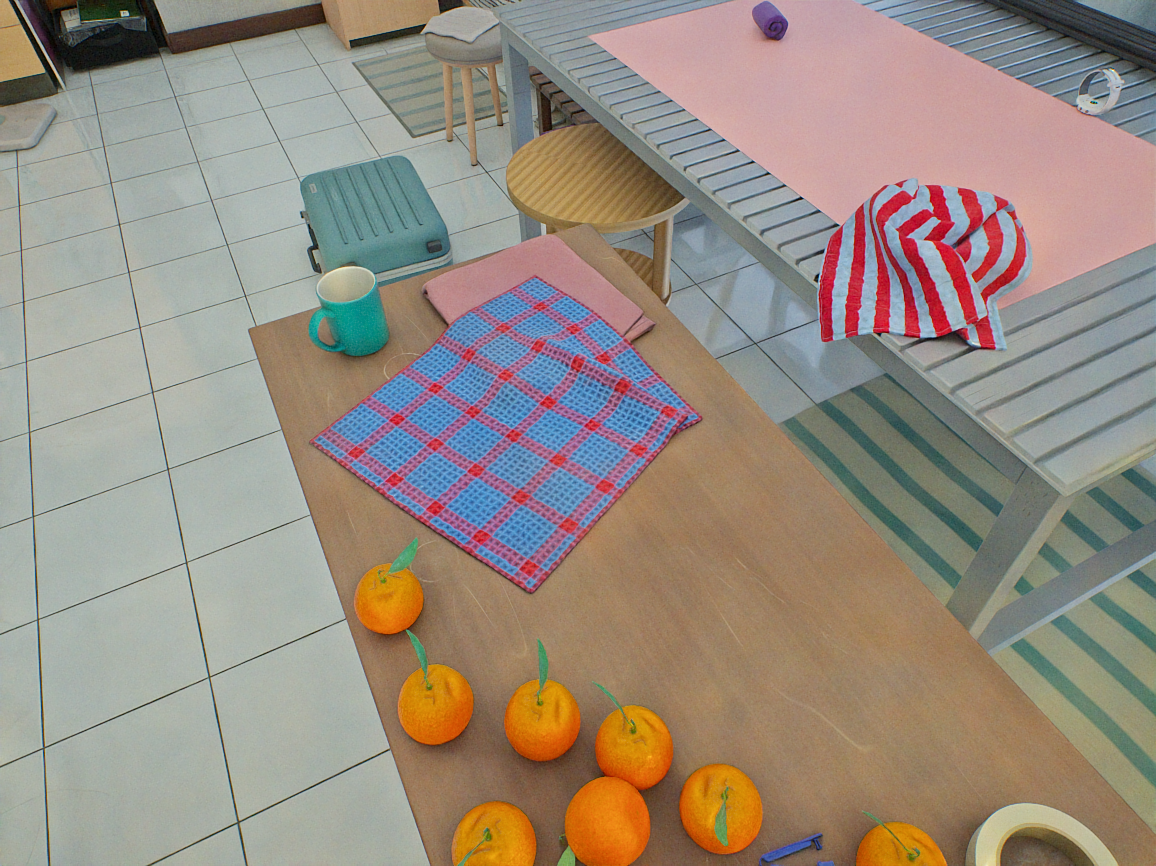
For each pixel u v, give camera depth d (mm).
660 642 798
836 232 1221
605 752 677
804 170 1365
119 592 1713
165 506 1867
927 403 1072
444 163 2886
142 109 3245
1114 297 1117
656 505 913
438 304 1142
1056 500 939
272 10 3679
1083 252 1187
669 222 1911
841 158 1388
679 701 757
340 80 3373
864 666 775
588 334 1098
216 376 2162
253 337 1132
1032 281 1145
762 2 1733
